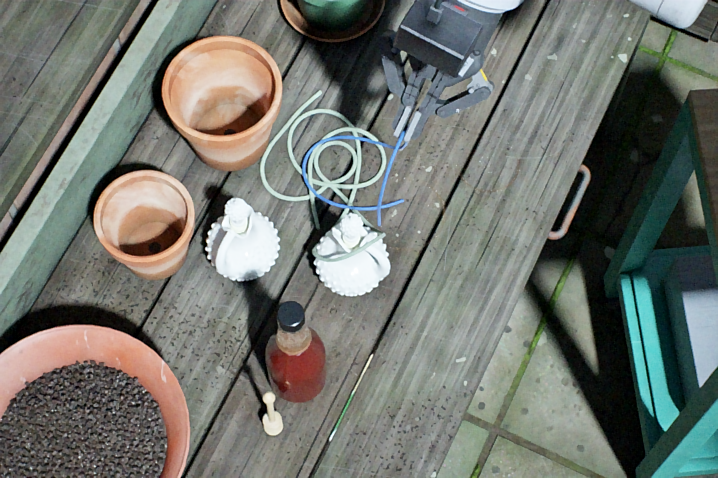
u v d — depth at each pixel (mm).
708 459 2198
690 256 2212
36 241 1509
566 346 2415
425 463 1499
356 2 1623
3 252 1494
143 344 1439
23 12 1166
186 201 1512
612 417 2366
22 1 1170
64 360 1471
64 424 1448
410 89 1405
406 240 1600
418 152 1643
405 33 1260
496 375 2395
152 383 1454
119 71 1581
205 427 1514
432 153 1643
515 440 2352
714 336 2159
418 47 1267
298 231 1604
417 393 1530
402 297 1574
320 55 1694
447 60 1262
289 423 1516
